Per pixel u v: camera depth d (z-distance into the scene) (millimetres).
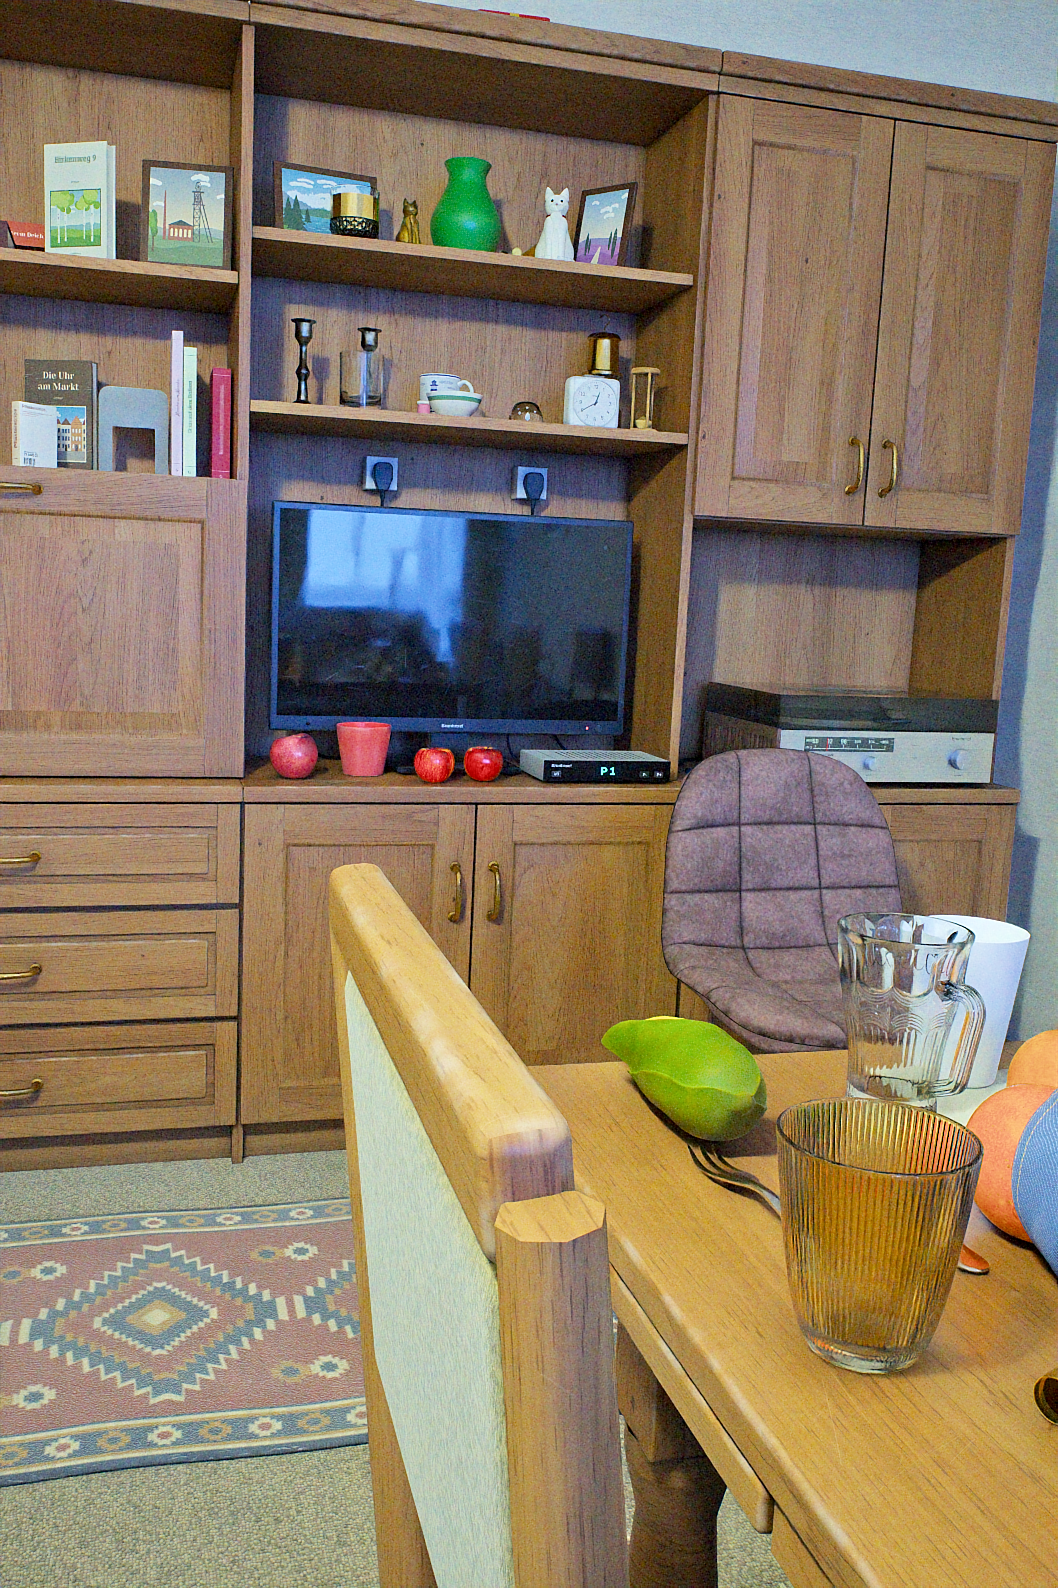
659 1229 706
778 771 2408
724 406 2677
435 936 2608
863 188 2682
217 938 2499
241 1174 2550
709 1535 872
